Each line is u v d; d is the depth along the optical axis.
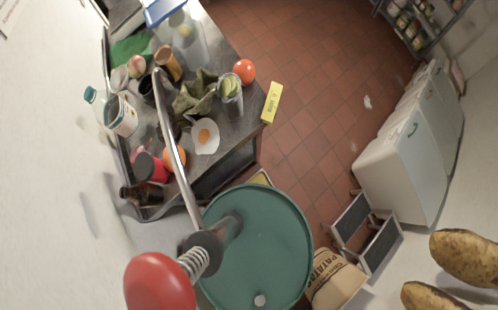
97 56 0.536
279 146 1.419
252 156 1.146
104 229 0.288
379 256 0.824
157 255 0.096
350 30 1.725
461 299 0.206
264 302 0.430
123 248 0.322
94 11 0.571
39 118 0.163
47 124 0.190
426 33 1.318
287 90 1.525
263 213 0.502
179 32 0.601
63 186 0.204
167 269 0.089
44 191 0.144
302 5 1.784
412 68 1.665
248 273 0.464
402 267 0.702
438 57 1.373
